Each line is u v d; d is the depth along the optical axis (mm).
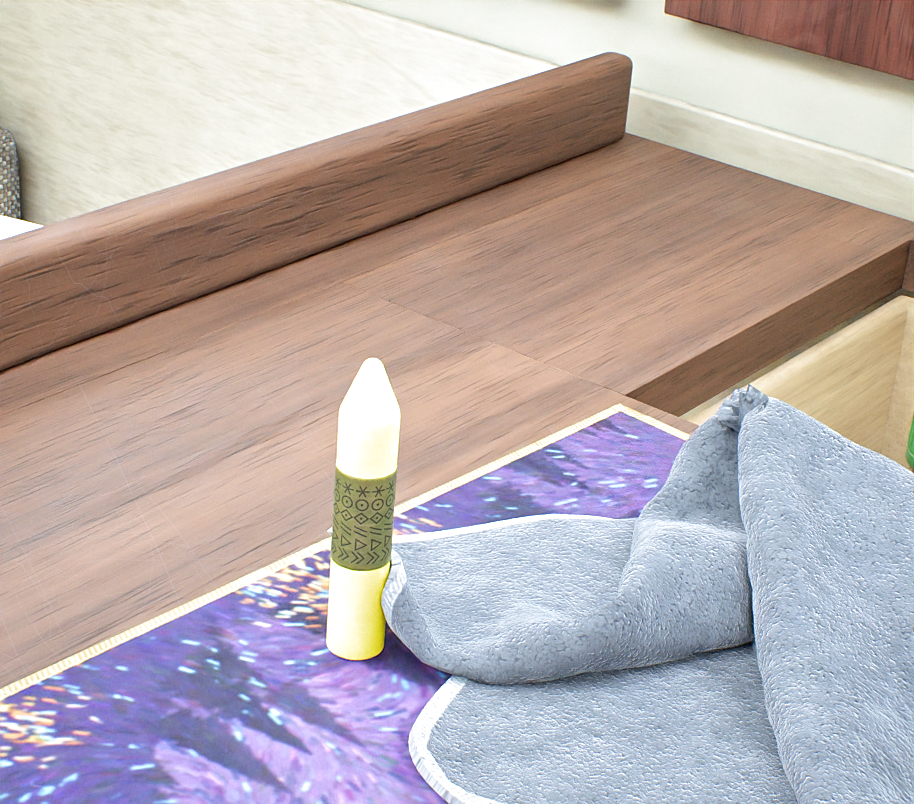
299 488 568
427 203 769
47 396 607
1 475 560
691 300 718
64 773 440
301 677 481
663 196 817
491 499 569
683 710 477
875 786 439
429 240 751
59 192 1166
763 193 830
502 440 605
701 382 685
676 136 881
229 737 457
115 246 637
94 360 633
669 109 879
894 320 789
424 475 581
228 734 458
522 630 482
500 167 802
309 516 554
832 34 805
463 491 572
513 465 590
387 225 754
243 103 1047
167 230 655
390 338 667
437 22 952
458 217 775
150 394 614
